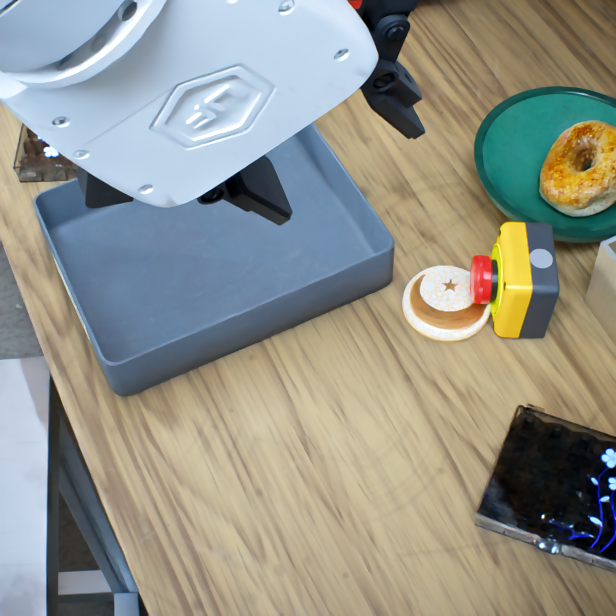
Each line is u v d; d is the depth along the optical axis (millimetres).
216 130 379
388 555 845
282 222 471
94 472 901
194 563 850
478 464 886
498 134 1042
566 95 1054
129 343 970
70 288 944
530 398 919
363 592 828
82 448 915
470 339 956
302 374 946
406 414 917
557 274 902
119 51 313
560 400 915
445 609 816
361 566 841
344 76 377
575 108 1056
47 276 1021
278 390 938
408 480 882
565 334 953
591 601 810
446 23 1191
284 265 1010
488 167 1015
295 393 935
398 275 1000
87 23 299
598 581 819
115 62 332
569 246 1008
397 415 917
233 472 895
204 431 919
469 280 981
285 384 941
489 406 917
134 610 1551
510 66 1148
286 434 913
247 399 935
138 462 905
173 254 1024
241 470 896
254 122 382
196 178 399
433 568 836
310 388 937
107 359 961
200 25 331
